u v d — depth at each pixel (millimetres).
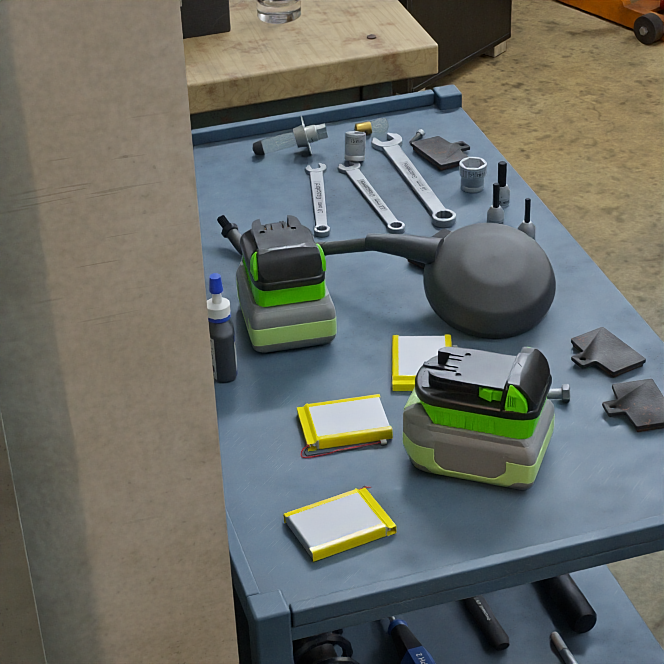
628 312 1568
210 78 1937
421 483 1366
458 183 1788
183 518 1021
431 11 3746
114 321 929
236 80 1940
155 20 840
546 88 3884
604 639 1683
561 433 1416
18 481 969
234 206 1763
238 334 1559
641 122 3723
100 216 891
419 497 1351
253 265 1481
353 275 1639
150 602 1050
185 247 917
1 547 934
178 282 928
